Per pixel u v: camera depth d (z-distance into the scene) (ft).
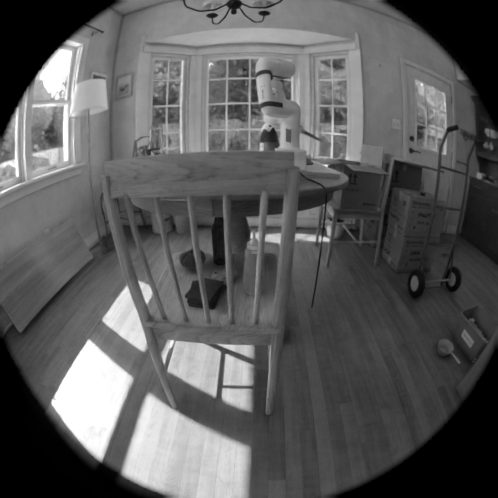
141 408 2.366
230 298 1.874
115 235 1.570
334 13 5.357
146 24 5.649
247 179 1.388
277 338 2.036
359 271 5.728
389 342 3.454
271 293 2.475
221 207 2.346
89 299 4.394
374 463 1.515
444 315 3.779
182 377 2.989
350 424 2.180
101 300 4.428
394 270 5.654
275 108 2.759
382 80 6.305
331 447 1.908
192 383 2.909
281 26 5.814
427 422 1.786
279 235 7.832
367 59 6.044
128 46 6.007
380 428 1.996
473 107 5.888
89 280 5.070
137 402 2.442
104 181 1.375
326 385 2.855
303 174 2.966
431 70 5.704
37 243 4.057
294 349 3.564
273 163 1.368
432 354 2.941
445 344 2.986
